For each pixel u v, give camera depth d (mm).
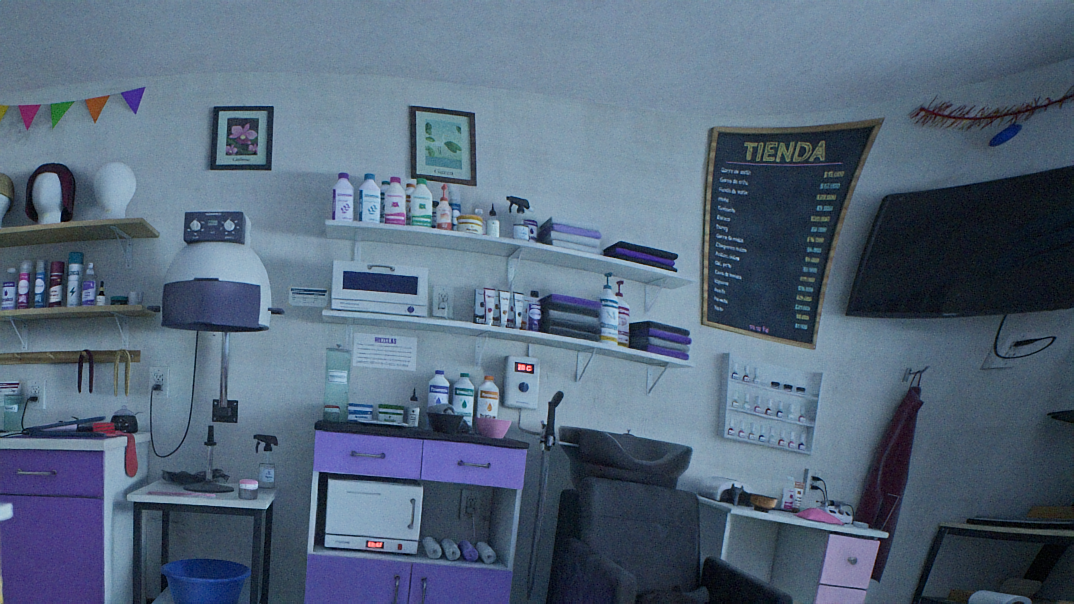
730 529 2493
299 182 2419
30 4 1756
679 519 2056
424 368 2565
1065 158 2002
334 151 2361
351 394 2633
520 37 1790
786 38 1708
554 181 2259
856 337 2203
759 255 2178
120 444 2390
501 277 2416
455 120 2240
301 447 2716
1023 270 2015
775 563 2471
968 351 2163
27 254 2632
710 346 2336
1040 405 2188
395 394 2609
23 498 2337
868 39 1741
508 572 2337
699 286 2272
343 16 1804
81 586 2395
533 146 2228
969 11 1710
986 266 2020
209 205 2491
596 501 2096
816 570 2163
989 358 2152
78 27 1910
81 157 2484
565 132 2185
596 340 2214
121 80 2362
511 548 2332
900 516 2364
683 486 2520
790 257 2158
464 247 2345
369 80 2244
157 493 2352
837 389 2272
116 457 2393
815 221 2107
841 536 2077
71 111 2425
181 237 2542
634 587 1628
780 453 2396
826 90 1922
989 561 2362
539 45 1818
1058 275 2012
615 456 2101
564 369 2479
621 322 2287
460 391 2472
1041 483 2260
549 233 2163
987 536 2160
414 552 2439
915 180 2043
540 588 2732
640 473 2109
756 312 2246
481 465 2211
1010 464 2253
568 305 2199
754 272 2201
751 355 2309
